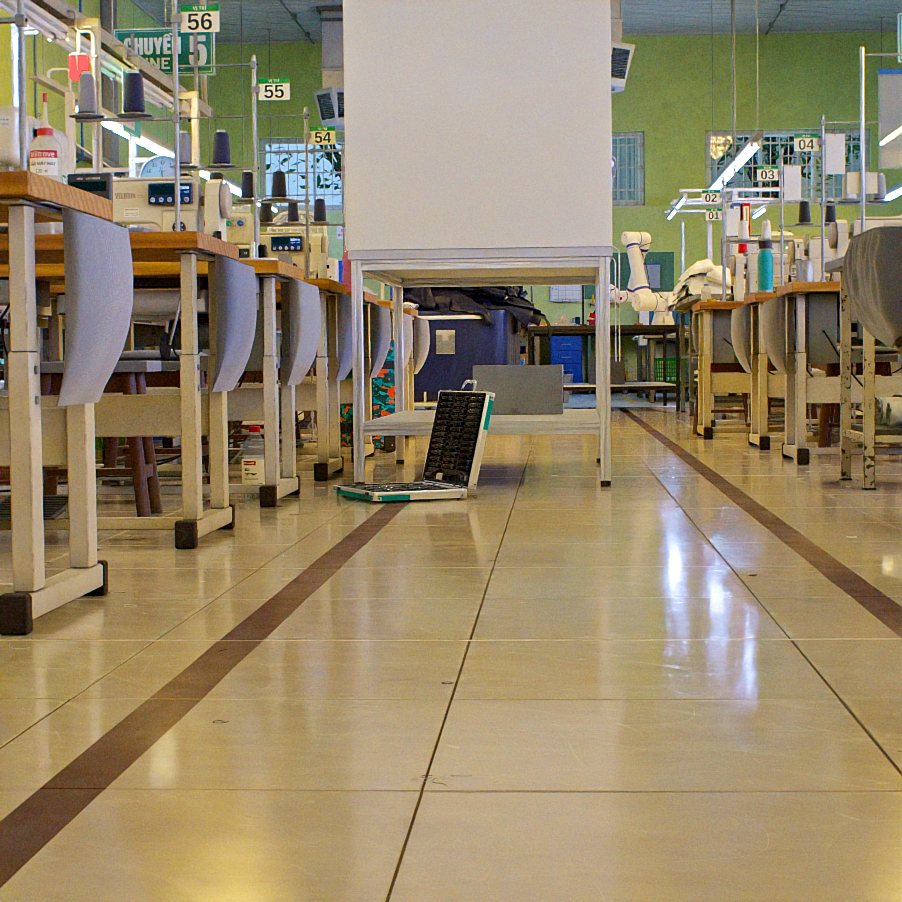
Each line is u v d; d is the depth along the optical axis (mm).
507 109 6195
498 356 12365
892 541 4280
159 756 2010
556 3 6166
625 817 1723
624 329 15255
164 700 2346
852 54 23873
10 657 2704
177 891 1493
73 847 1631
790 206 24022
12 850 1621
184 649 2767
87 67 8807
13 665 2631
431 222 6233
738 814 1728
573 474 6944
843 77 23895
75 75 8782
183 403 4325
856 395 7466
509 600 3301
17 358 2963
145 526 4510
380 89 6222
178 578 3692
